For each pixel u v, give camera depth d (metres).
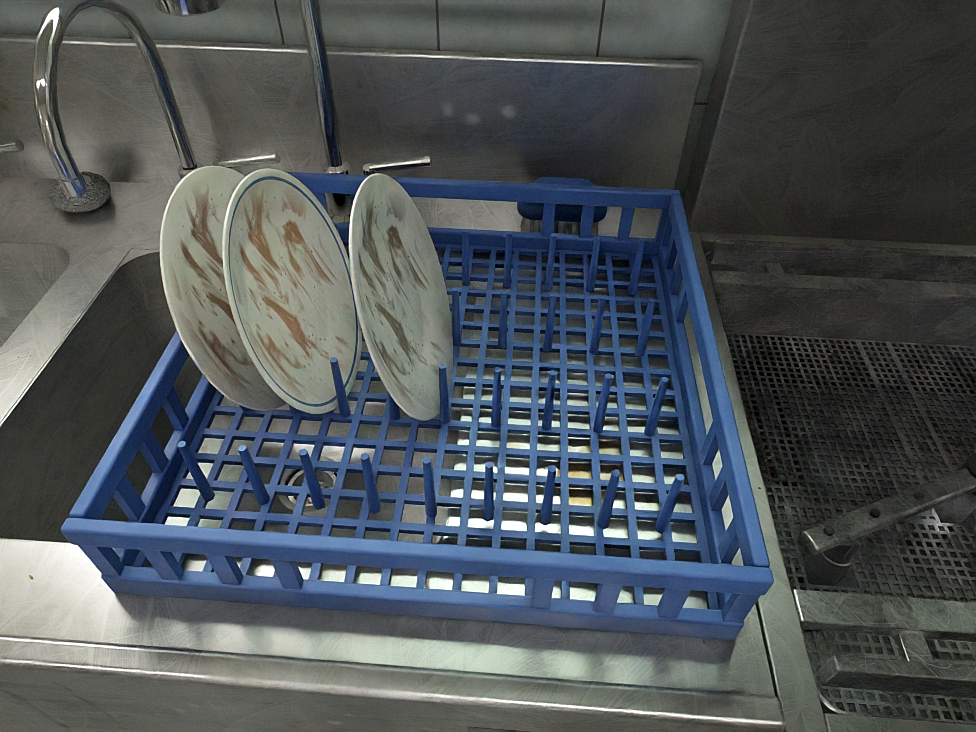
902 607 0.541
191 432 0.634
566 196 0.801
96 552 0.495
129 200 0.950
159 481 0.584
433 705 0.483
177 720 0.573
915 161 0.820
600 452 0.647
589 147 0.891
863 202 0.864
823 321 0.977
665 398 0.688
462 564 0.463
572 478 0.611
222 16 0.834
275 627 0.525
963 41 0.719
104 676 0.490
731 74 0.763
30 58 0.860
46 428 0.729
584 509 0.589
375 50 0.828
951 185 0.839
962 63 0.735
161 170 0.965
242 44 0.837
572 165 0.912
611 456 0.629
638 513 0.586
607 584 0.472
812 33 0.725
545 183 0.861
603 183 0.928
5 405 0.681
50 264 0.898
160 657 0.494
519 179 0.933
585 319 0.765
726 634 0.512
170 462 0.599
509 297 0.797
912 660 0.519
